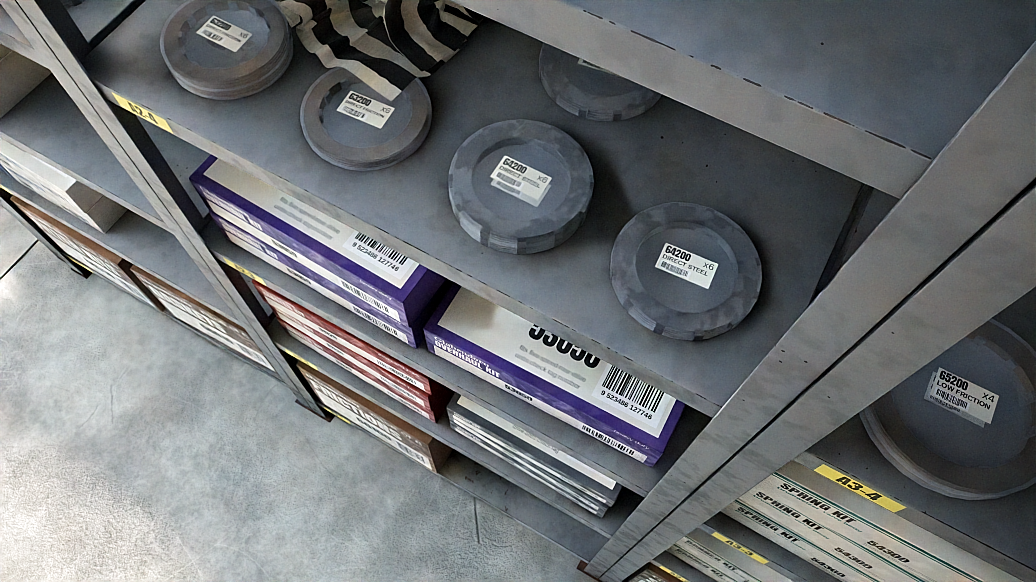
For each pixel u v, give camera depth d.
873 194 0.741
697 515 0.918
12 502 1.742
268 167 0.743
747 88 0.352
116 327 1.930
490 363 0.953
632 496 1.306
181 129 0.771
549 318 0.681
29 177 1.449
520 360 0.955
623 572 1.467
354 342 1.197
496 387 1.018
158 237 1.507
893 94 0.346
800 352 0.504
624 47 0.370
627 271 0.687
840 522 0.771
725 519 0.949
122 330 1.927
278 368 1.607
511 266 0.701
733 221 0.725
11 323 1.930
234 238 1.081
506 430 1.213
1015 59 0.356
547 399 0.955
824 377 0.514
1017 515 0.612
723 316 0.669
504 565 1.701
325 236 0.940
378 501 1.756
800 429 0.594
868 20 0.365
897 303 0.414
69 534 1.714
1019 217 0.327
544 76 0.790
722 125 0.774
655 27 0.361
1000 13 0.368
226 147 0.752
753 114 0.363
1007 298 0.369
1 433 1.810
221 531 1.722
